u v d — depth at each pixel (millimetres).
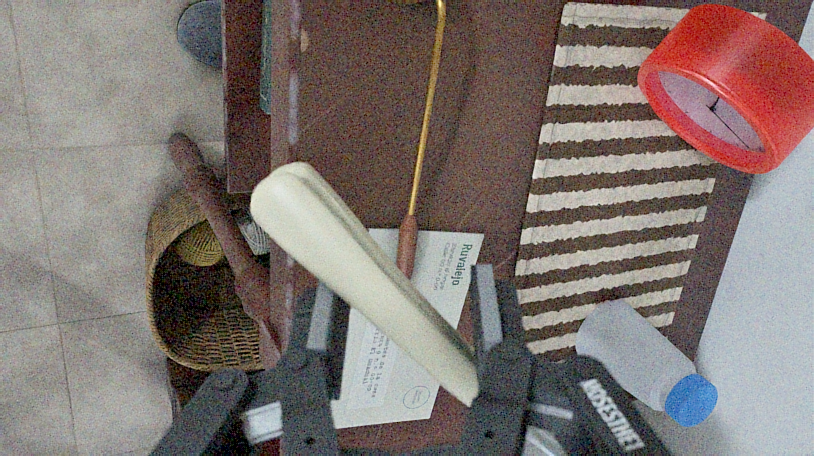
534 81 450
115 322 1185
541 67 447
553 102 460
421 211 454
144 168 1095
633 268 572
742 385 652
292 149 396
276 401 179
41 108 994
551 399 176
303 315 206
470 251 485
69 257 1103
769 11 518
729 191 590
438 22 353
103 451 1284
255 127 931
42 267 1091
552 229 511
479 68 427
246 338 1208
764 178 607
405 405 523
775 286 609
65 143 1028
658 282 595
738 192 596
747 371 646
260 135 939
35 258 1080
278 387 176
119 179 1085
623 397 168
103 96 1024
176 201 1091
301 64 375
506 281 214
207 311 1255
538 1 425
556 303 548
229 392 175
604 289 567
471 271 213
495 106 444
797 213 583
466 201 467
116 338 1199
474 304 202
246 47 881
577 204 511
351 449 161
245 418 178
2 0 920
